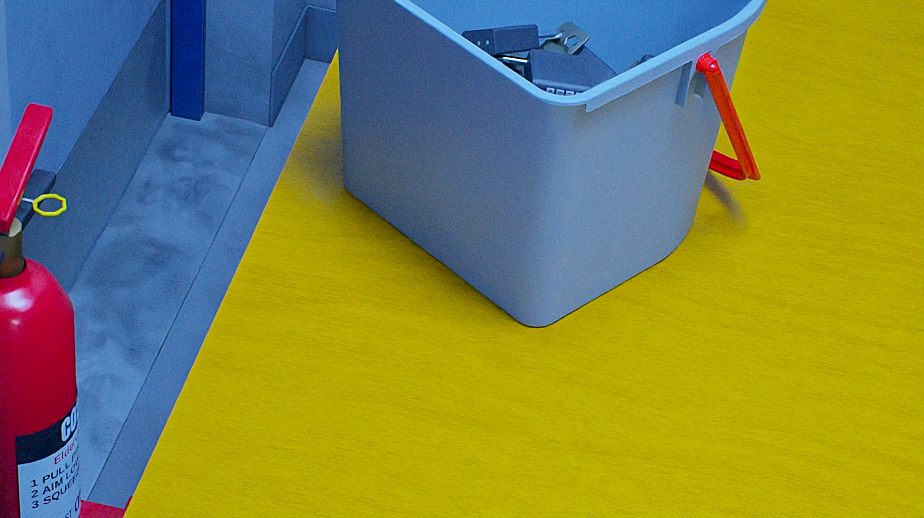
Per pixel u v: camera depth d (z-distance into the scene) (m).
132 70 2.923
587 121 1.648
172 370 2.762
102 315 2.823
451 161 1.760
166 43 3.080
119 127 2.916
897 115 2.097
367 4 1.742
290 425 1.682
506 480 1.658
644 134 1.726
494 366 1.758
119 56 2.850
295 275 1.823
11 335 1.779
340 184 1.927
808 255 1.912
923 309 1.869
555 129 1.638
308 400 1.706
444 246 1.835
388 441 1.679
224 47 3.112
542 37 1.929
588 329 1.805
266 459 1.650
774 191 1.982
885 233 1.948
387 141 1.822
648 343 1.799
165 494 1.612
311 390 1.715
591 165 1.693
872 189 1.999
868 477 1.700
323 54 3.324
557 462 1.679
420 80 1.737
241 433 1.670
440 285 1.831
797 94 2.109
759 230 1.934
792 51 2.168
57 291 1.812
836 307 1.860
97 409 2.687
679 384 1.763
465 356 1.764
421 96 1.747
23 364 1.793
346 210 1.898
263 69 3.122
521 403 1.727
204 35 3.095
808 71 2.143
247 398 1.701
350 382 1.727
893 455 1.722
